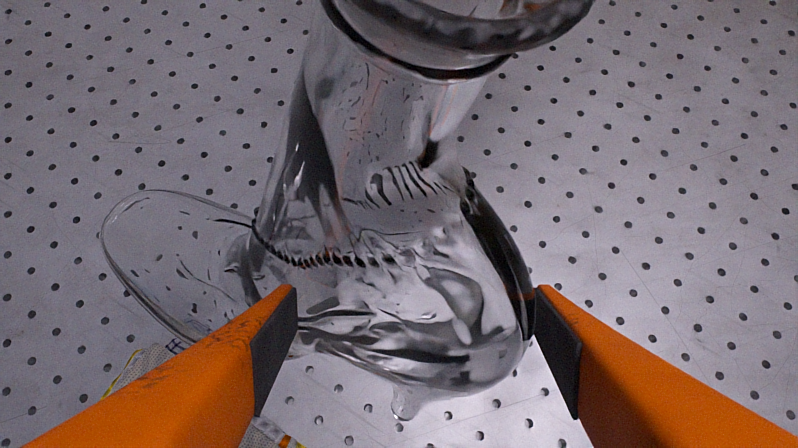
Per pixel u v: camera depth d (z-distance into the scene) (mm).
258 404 120
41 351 430
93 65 526
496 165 484
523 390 415
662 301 439
